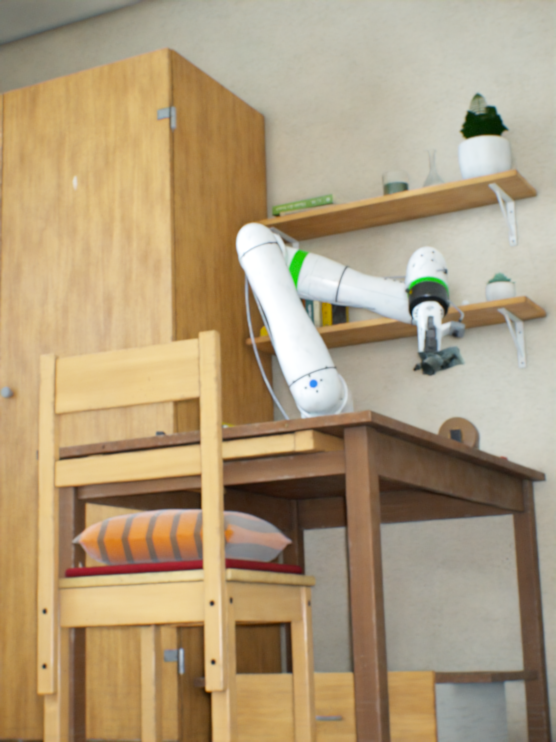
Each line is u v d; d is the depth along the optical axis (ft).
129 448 8.769
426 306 10.158
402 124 12.786
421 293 10.261
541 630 10.958
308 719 8.185
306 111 13.344
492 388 11.863
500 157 11.698
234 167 12.791
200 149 12.204
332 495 11.950
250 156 13.142
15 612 11.602
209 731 11.034
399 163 12.725
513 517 11.173
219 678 7.163
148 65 11.976
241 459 9.435
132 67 12.062
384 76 12.978
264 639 12.119
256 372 12.660
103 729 10.950
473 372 11.978
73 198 12.123
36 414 11.882
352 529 8.010
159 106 11.831
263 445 8.333
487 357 11.939
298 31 13.564
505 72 12.355
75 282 11.936
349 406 10.774
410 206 12.156
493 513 11.313
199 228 11.993
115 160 11.964
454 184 11.682
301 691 8.238
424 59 12.796
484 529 11.666
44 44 15.237
